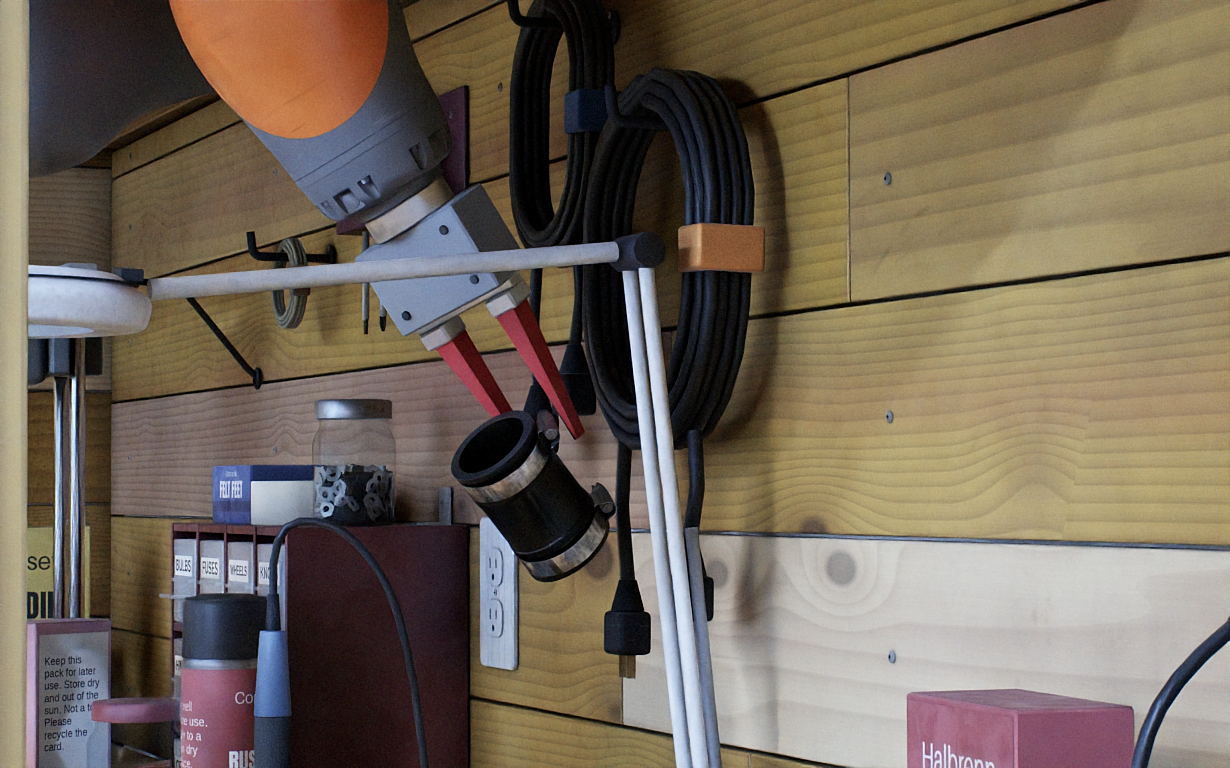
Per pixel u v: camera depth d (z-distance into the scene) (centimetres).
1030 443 141.6
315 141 165.3
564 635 198.9
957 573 148.2
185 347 298.9
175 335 302.9
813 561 163.6
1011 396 143.3
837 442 160.9
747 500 171.7
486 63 214.9
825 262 162.6
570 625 197.9
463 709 216.1
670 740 181.9
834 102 161.8
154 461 310.7
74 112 167.0
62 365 259.2
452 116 220.6
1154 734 113.4
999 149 144.7
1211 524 127.2
